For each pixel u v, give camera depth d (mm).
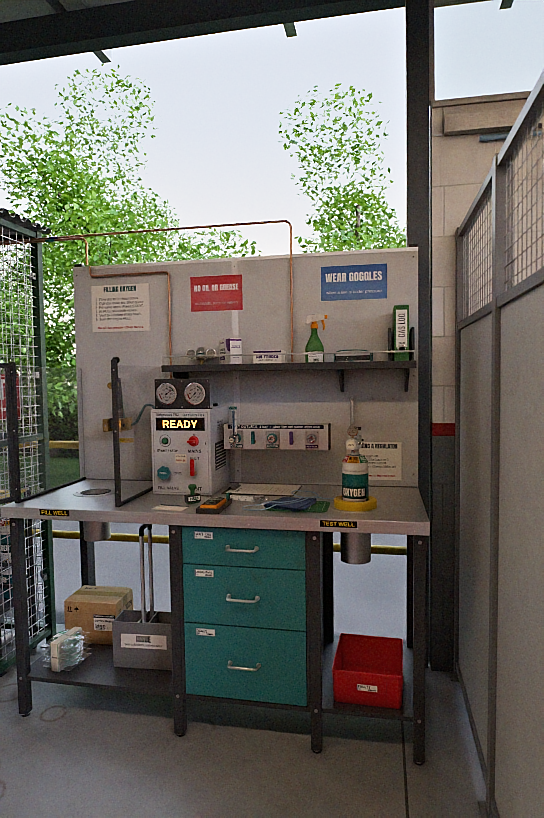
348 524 1917
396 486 2458
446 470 2522
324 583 2513
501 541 1608
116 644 2316
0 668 2477
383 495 2296
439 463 2526
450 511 2528
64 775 1927
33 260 2764
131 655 2310
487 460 1820
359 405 2474
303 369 2310
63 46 2824
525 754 1331
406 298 2408
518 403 1406
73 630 2402
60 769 1957
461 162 2433
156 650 2294
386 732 2141
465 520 2298
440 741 2081
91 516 2112
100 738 2127
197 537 2065
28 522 2810
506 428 1542
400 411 2440
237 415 2588
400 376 2432
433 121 2446
